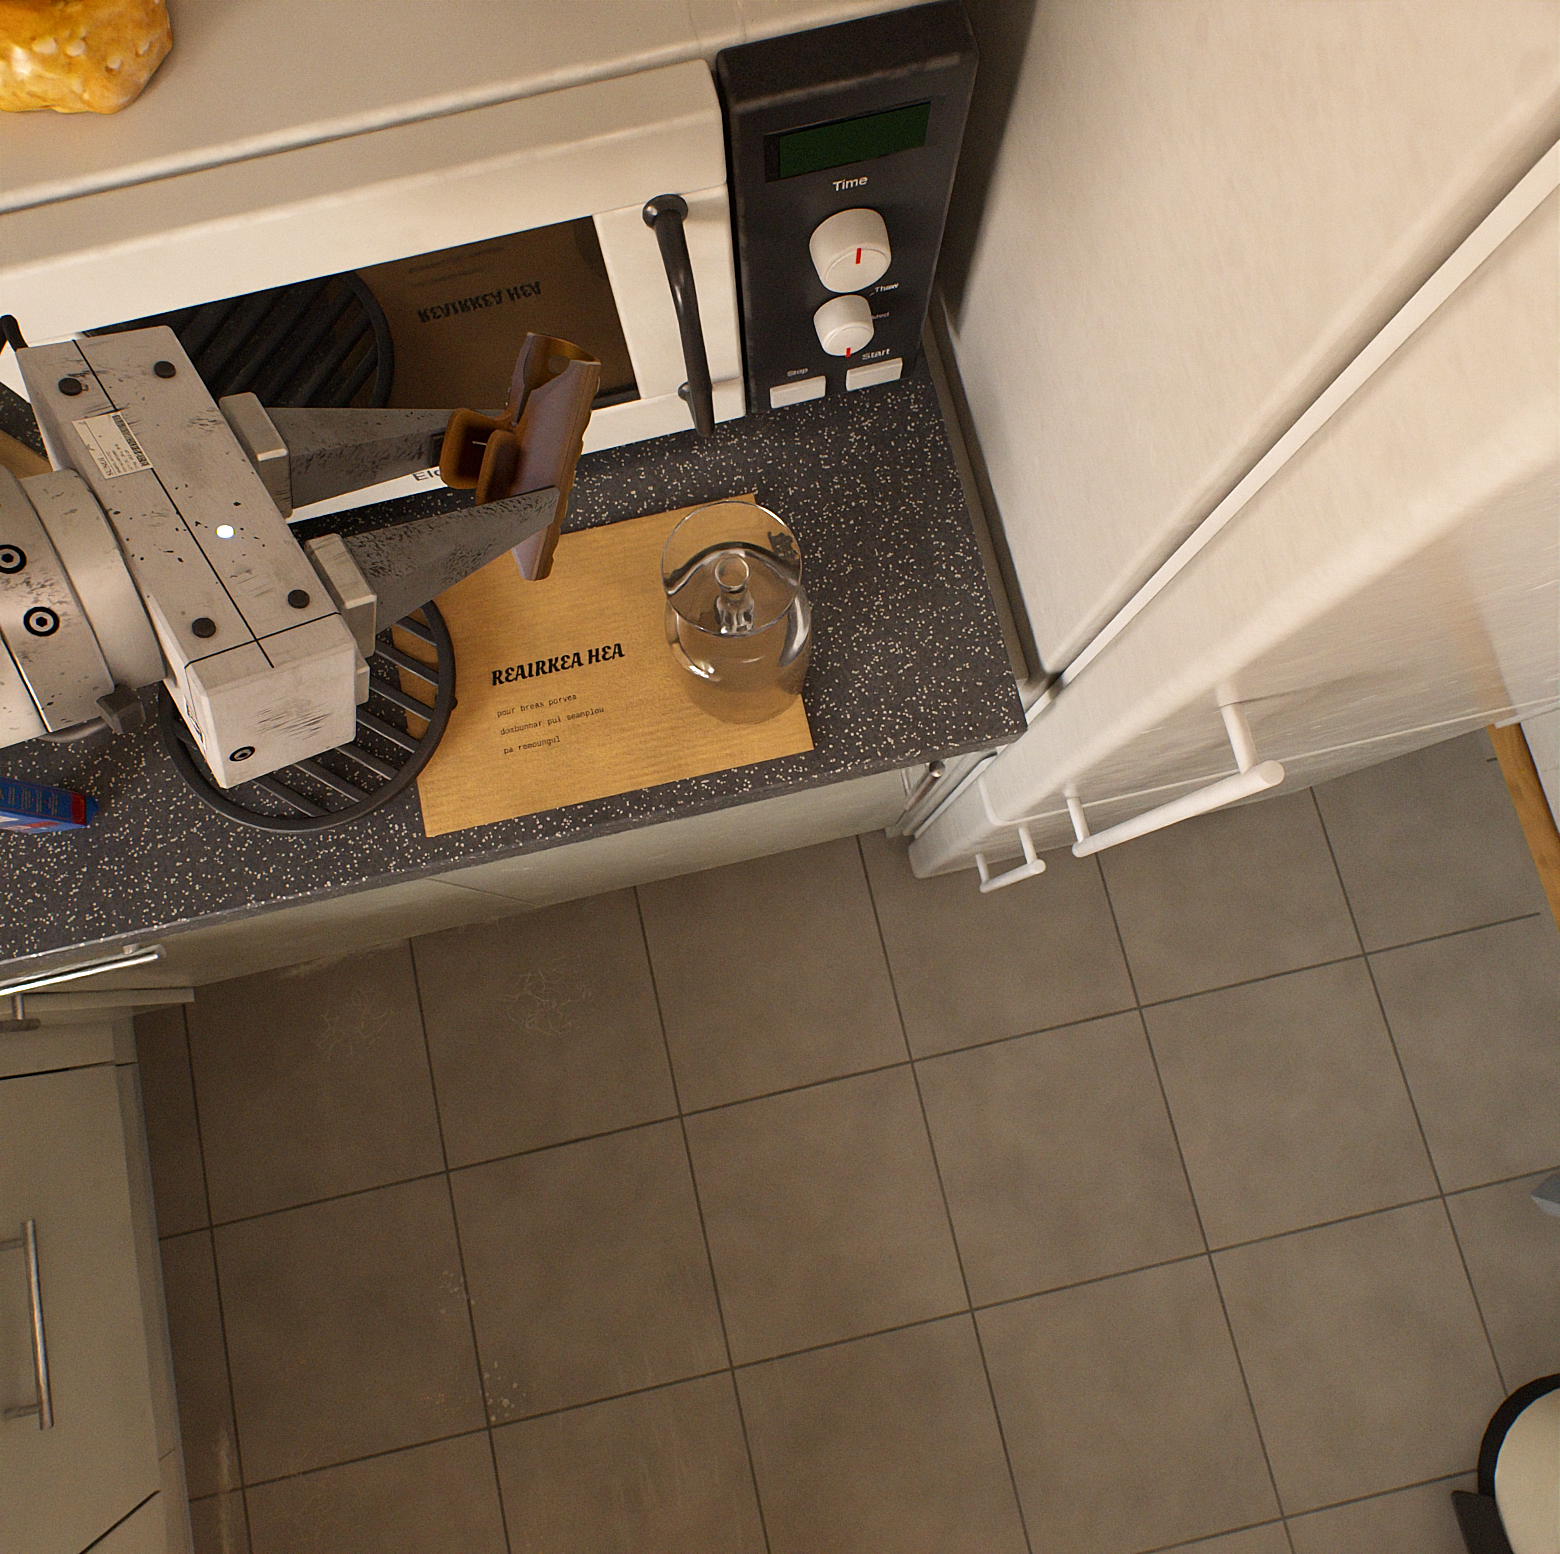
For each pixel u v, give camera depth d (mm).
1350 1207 1456
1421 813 1551
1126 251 427
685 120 433
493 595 665
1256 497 375
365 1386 1429
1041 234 511
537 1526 1396
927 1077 1492
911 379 693
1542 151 242
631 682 654
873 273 526
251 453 356
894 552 672
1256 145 326
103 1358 1222
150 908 637
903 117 458
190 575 314
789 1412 1417
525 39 437
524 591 666
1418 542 305
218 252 438
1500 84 233
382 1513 1401
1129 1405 1415
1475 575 360
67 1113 1253
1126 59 393
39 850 644
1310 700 577
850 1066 1496
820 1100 1488
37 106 422
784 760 649
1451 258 275
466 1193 1471
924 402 690
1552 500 288
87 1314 1212
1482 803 1553
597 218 475
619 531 672
